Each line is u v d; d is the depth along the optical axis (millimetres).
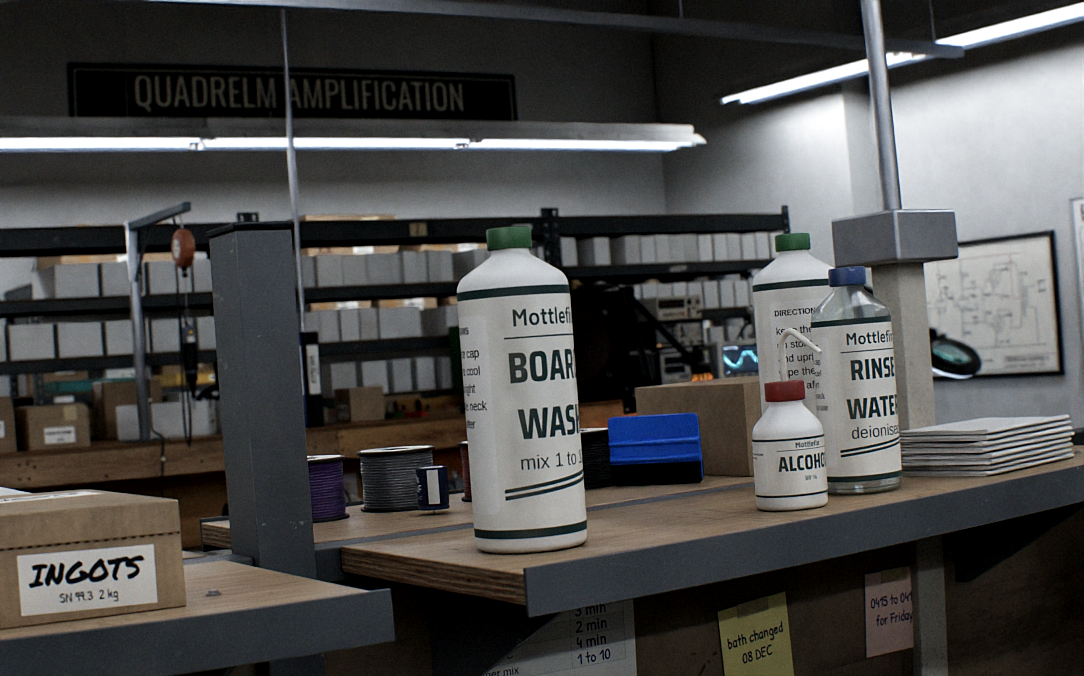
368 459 1518
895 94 7151
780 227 6348
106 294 4856
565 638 1361
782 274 1409
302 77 7338
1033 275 6461
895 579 1583
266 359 1213
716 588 1457
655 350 5379
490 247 1142
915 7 7002
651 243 5991
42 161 6643
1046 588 1721
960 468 1371
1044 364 6423
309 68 7361
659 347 5367
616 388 5271
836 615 1537
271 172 7221
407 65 7650
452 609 1240
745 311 6211
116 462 4296
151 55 6949
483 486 1115
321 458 1461
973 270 6765
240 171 7139
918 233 1582
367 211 7470
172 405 4615
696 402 1657
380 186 7518
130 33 6902
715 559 1083
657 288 5994
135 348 4417
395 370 5375
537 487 1100
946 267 6907
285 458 1214
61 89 6711
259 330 1211
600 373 5244
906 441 1421
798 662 1506
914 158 7067
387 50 7598
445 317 5503
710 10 8021
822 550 1138
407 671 1279
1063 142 6295
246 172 7155
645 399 1741
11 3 6613
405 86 7630
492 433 1109
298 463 1220
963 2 6741
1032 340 6479
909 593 1594
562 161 8091
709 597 1452
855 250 1618
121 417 4630
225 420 1242
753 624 1476
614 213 8240
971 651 1644
